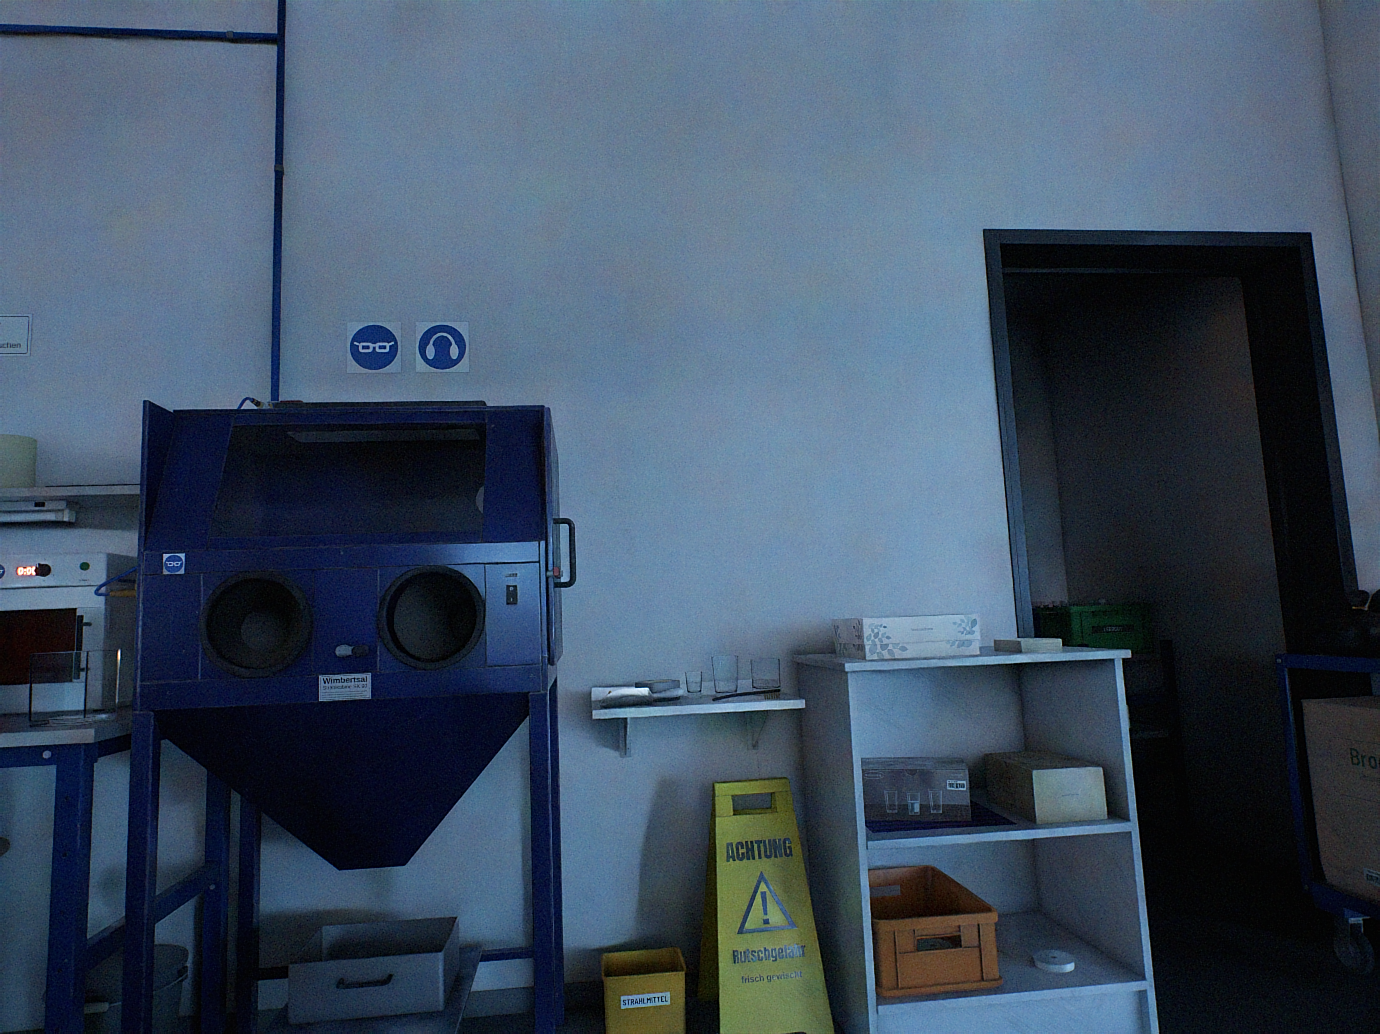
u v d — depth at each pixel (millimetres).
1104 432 4324
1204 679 3668
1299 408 2908
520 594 1820
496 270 2588
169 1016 2040
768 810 2310
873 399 2667
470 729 1817
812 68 2784
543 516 1868
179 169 2522
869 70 2806
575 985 2356
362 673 1766
